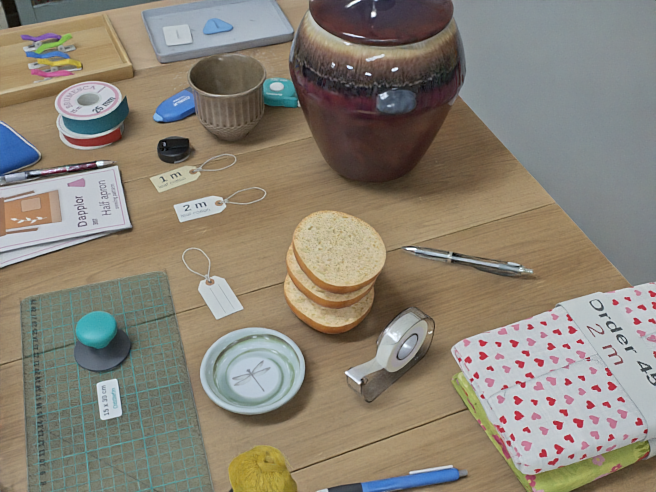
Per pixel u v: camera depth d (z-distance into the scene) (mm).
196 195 954
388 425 737
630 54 1502
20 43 1175
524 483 682
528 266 879
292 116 1065
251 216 929
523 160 1664
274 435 728
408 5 833
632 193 1751
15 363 780
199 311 829
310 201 949
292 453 716
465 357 722
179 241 900
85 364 773
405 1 836
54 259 878
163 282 856
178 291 848
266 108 1077
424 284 859
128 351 785
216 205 941
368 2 833
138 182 969
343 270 754
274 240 903
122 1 2313
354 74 820
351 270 755
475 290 854
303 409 748
